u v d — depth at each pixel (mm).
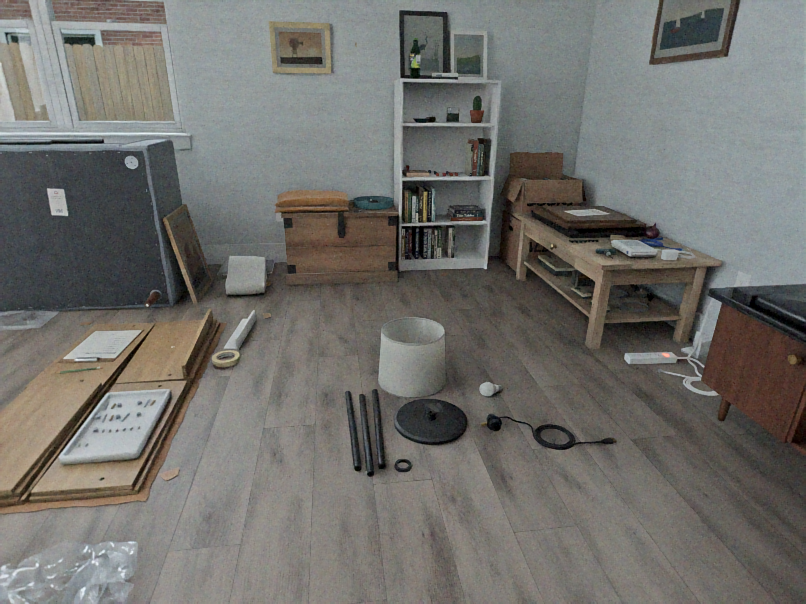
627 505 1438
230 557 1257
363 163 3392
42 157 2390
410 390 1932
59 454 1589
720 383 1740
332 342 2387
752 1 2044
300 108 3209
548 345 2386
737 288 1448
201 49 3009
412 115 3287
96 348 2209
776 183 1972
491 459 1616
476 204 3573
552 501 1448
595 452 1655
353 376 2094
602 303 2272
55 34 2960
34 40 2956
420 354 1887
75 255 2581
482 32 3172
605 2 3119
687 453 1655
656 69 2664
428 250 3398
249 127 3208
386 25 3100
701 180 2374
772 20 1957
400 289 3074
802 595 1176
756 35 2033
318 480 1517
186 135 3146
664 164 2633
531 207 3260
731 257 2214
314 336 2446
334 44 3099
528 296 2989
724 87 2211
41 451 1540
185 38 2976
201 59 3028
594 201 3355
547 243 2795
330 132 3288
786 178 1927
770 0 1961
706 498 1466
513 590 1181
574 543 1310
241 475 1533
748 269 2125
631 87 2891
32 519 1360
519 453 1646
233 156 3260
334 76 3167
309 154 3321
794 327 1282
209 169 3268
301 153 3312
